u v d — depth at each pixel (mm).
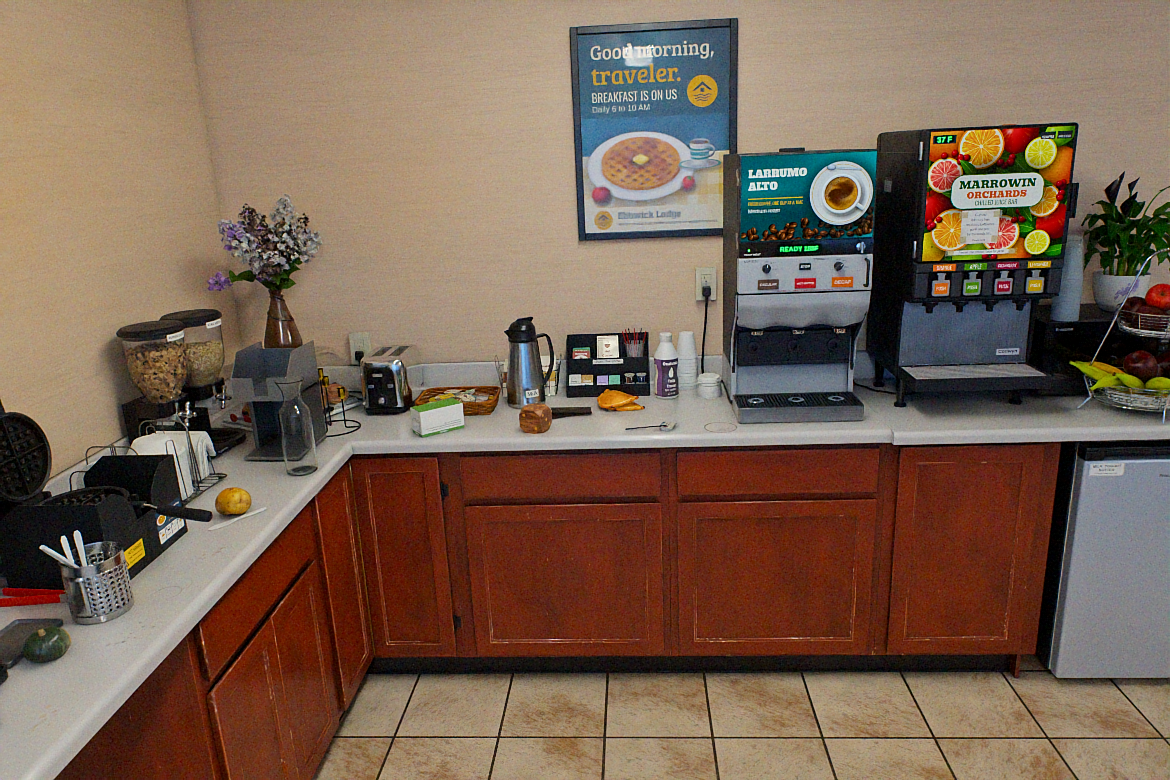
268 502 2150
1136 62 2711
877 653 2735
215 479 2295
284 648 2119
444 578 2726
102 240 2344
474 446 2563
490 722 2655
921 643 2693
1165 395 2489
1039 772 2344
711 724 2602
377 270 3045
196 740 1779
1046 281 2428
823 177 2370
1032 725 2531
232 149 2953
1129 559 2554
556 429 2619
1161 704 2598
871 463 2532
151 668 1504
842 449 2526
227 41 2852
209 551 1889
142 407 2357
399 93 2868
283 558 2127
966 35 2717
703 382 2861
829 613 2690
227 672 1835
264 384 2520
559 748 2524
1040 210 2360
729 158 2613
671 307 3022
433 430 2612
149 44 2599
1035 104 2763
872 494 2581
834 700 2685
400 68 2845
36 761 1235
